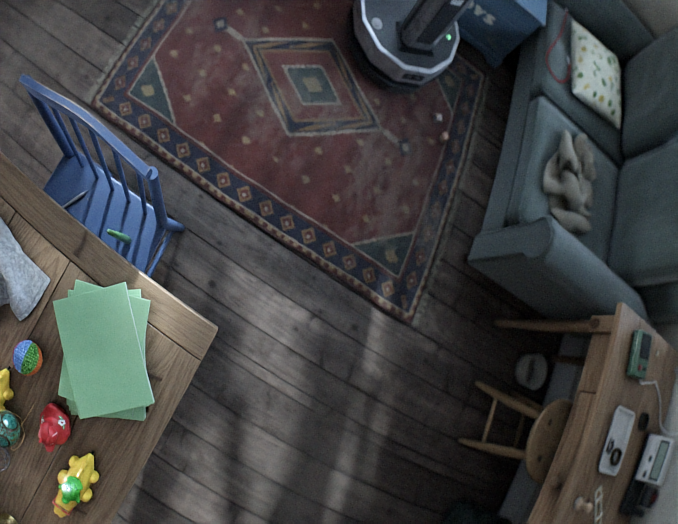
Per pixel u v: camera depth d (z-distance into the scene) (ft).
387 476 4.347
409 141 5.776
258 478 4.314
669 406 2.366
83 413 2.251
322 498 4.246
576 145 4.290
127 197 3.686
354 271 5.177
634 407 2.401
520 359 4.808
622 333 2.656
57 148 5.444
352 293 5.109
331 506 4.210
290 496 4.248
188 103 5.741
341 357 4.848
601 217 4.124
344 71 6.047
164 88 5.786
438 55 5.267
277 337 4.895
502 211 4.637
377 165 5.636
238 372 4.735
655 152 3.612
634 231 3.520
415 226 5.400
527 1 5.050
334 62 6.081
